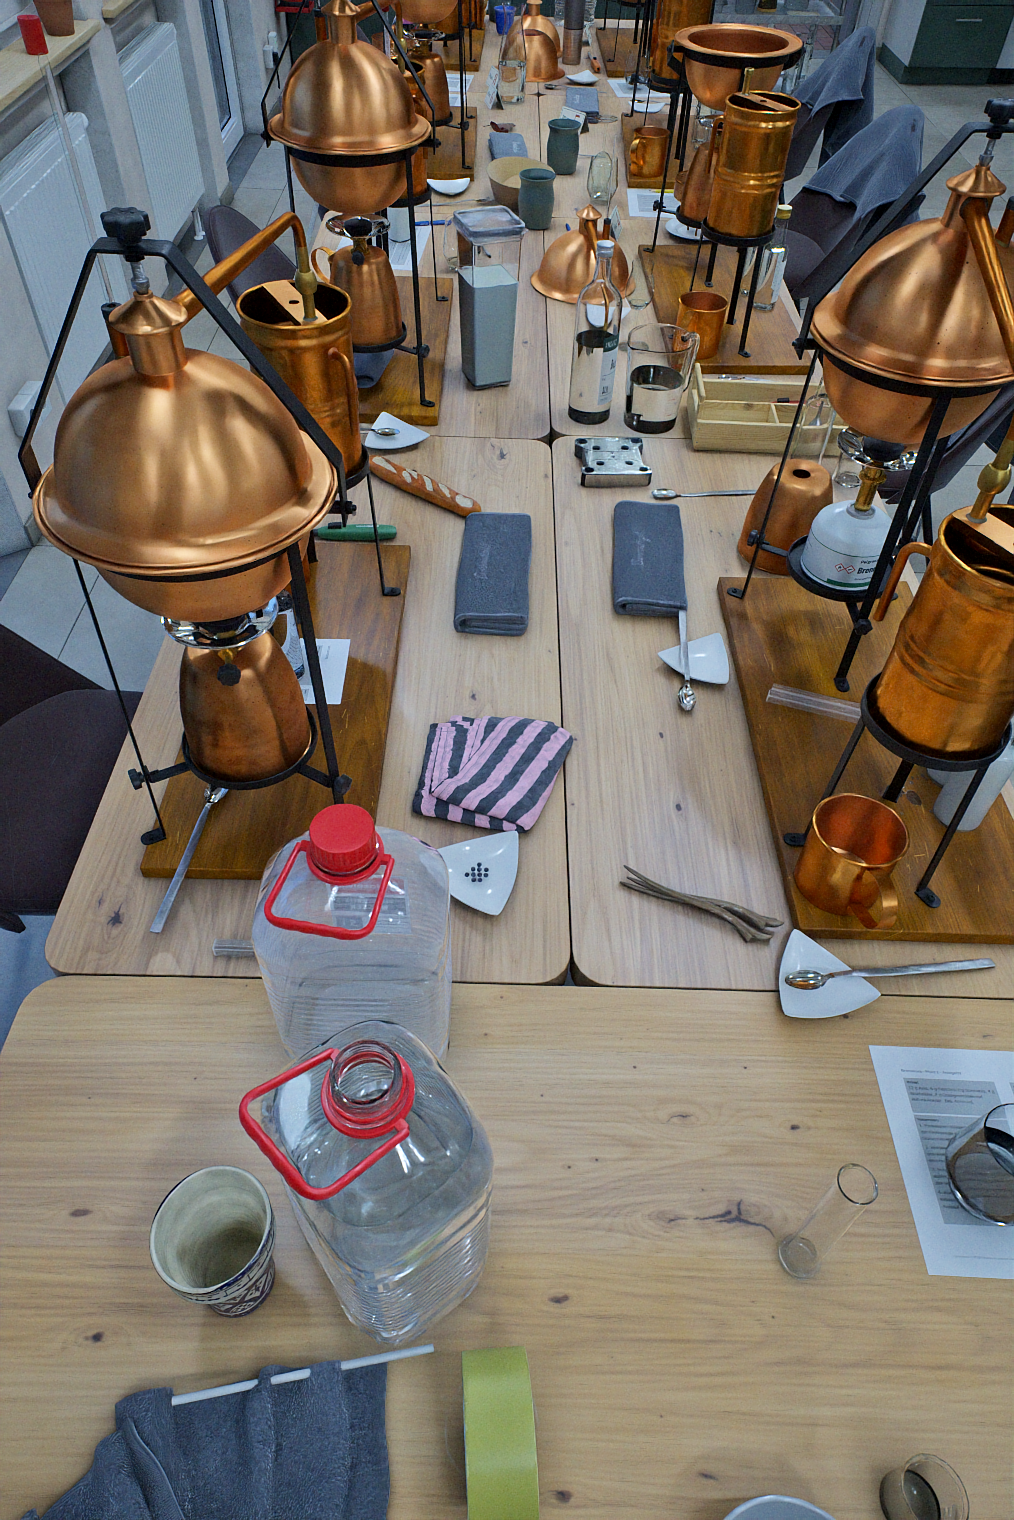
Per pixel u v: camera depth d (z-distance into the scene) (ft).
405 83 5.034
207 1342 2.633
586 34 12.966
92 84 10.490
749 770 4.104
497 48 12.354
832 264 9.983
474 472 5.654
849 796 3.516
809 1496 2.450
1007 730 3.220
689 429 6.058
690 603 4.870
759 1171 2.974
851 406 3.684
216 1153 2.966
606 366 5.800
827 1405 2.578
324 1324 2.667
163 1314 2.675
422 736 4.188
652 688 4.435
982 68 20.924
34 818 4.959
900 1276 2.791
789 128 5.767
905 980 3.438
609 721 4.282
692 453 5.863
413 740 4.170
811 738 4.151
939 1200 2.934
